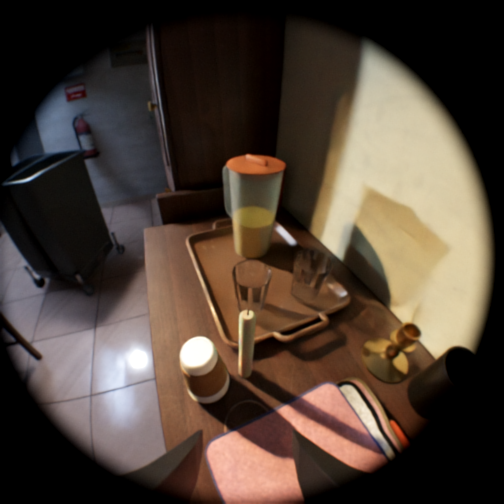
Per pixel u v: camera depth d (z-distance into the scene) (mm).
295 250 584
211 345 274
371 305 452
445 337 335
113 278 1628
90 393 1005
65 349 1175
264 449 263
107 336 1259
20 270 1672
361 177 445
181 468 67
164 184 2601
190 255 574
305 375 346
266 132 690
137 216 2334
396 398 309
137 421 926
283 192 765
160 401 313
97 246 1524
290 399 318
